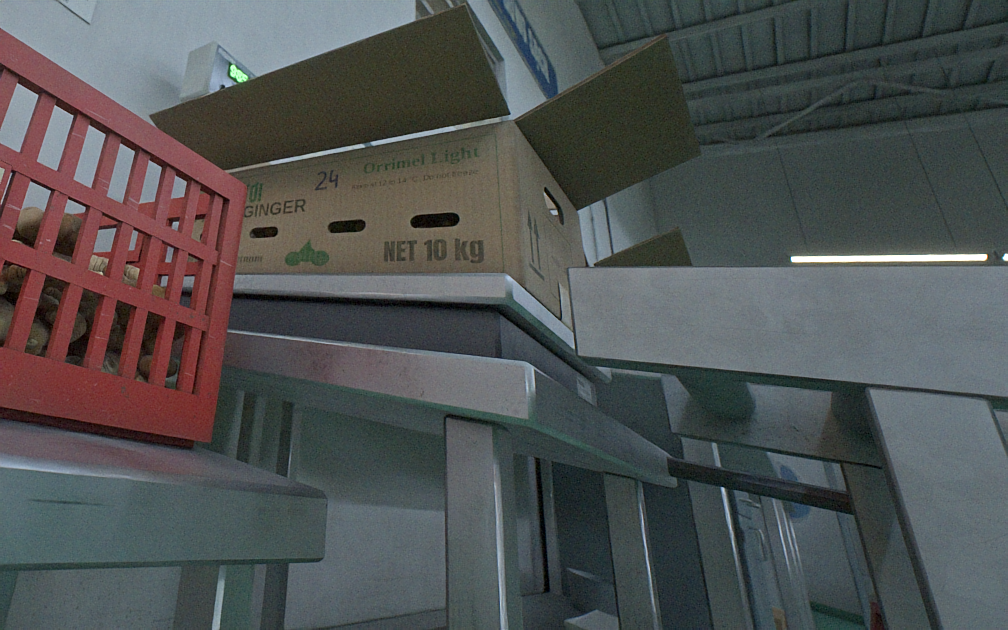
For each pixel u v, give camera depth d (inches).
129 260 21.57
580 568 86.94
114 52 43.28
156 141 15.52
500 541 13.05
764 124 282.41
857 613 219.01
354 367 16.34
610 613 74.20
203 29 51.77
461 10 20.40
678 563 79.63
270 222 29.37
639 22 248.07
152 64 46.08
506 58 133.62
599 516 87.74
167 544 9.58
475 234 21.09
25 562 7.81
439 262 21.68
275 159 31.13
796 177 282.18
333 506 53.19
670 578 79.61
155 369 14.26
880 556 18.96
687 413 23.91
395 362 15.50
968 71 232.07
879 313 11.13
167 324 14.78
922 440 10.14
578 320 14.81
